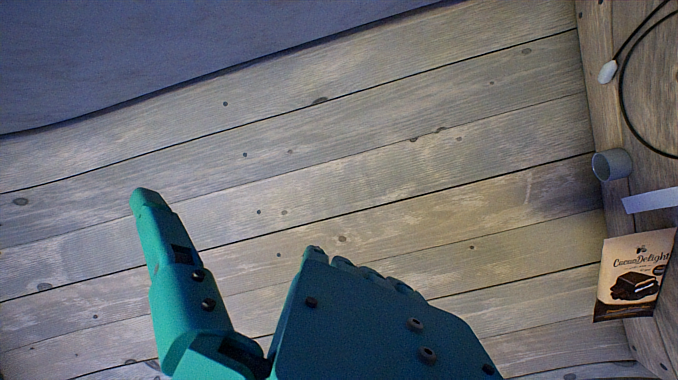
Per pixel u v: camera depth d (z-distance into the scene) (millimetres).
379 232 634
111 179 650
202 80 604
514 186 601
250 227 650
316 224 639
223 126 617
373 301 141
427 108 586
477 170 600
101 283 695
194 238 662
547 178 594
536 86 567
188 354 90
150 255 131
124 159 642
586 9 515
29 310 716
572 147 582
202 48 433
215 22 366
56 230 679
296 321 106
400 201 620
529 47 557
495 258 628
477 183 604
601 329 639
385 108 591
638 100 462
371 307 135
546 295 634
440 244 630
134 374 730
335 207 631
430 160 603
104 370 734
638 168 489
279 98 601
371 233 635
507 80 569
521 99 573
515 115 579
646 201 396
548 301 635
